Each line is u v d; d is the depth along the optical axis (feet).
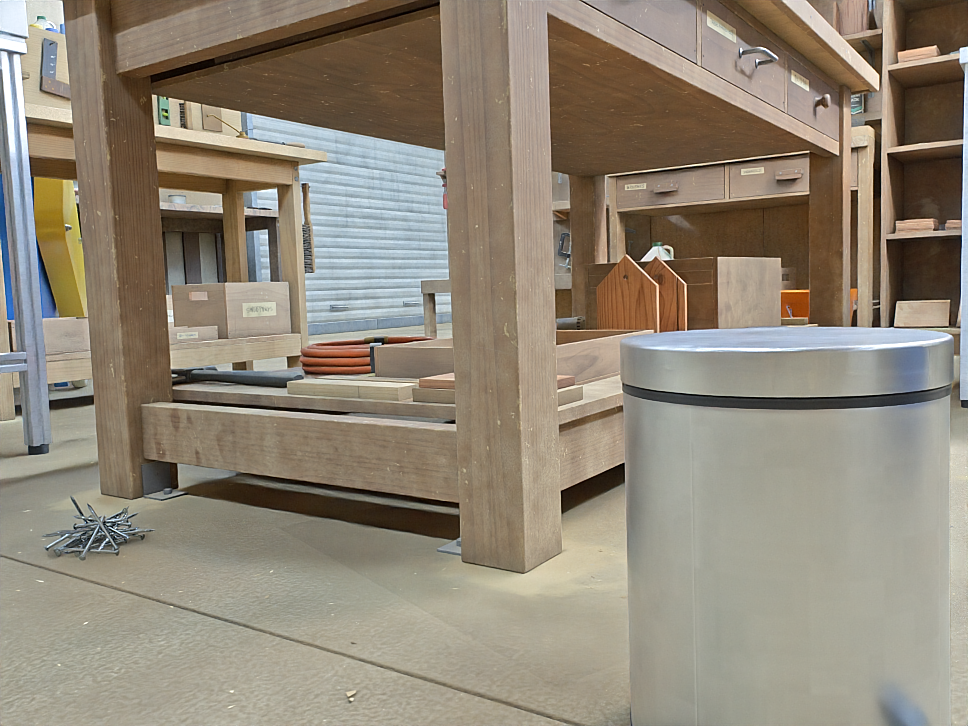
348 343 5.787
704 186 11.802
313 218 21.280
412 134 6.025
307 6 3.547
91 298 4.493
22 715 2.187
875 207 12.176
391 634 2.591
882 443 1.549
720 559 1.625
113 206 4.334
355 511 4.051
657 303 5.421
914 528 1.589
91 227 4.435
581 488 4.342
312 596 2.938
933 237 10.906
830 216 7.482
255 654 2.485
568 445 3.505
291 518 3.969
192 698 2.232
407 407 3.702
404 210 24.289
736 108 5.163
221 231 18.889
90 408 8.319
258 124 19.881
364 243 22.849
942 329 10.544
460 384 3.163
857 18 11.896
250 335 10.068
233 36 3.818
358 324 22.559
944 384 1.620
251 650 2.514
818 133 6.775
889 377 1.537
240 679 2.331
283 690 2.256
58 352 8.149
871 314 10.948
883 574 1.569
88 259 4.477
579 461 3.588
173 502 4.366
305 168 21.091
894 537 1.570
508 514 3.090
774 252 13.020
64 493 4.672
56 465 5.485
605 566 3.137
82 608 2.919
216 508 4.208
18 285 5.785
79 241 11.249
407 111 5.247
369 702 2.172
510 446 3.059
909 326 10.866
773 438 1.558
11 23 5.652
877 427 1.544
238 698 2.222
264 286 10.239
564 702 2.135
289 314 10.585
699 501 1.644
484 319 3.076
